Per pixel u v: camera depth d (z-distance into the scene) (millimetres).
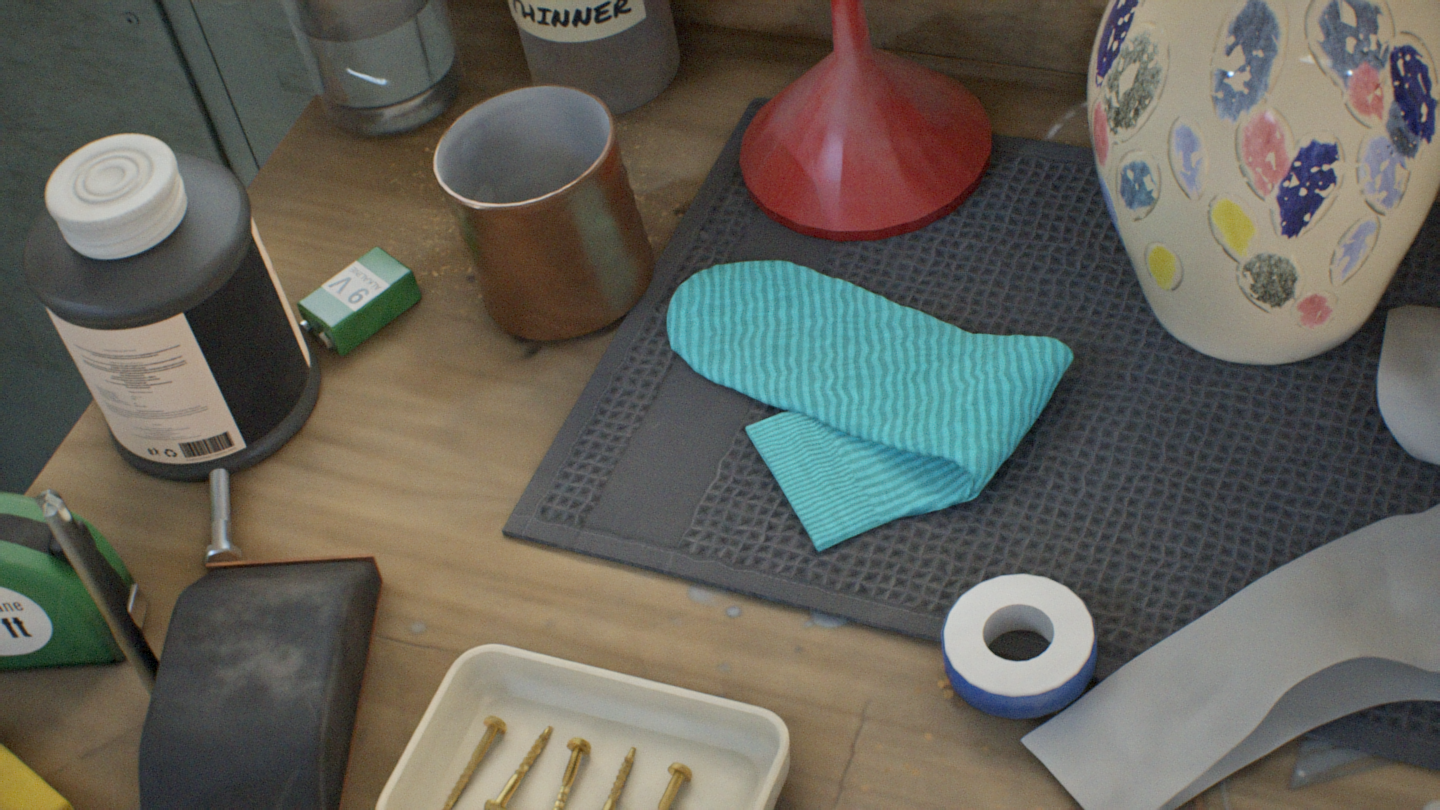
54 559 798
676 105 997
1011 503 816
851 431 839
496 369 905
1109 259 890
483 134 907
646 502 842
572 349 906
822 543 812
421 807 764
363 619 807
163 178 815
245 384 862
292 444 894
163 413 857
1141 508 806
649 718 774
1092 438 831
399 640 820
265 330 861
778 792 743
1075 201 915
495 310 910
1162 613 774
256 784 753
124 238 812
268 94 1222
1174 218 774
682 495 842
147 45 1218
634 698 774
